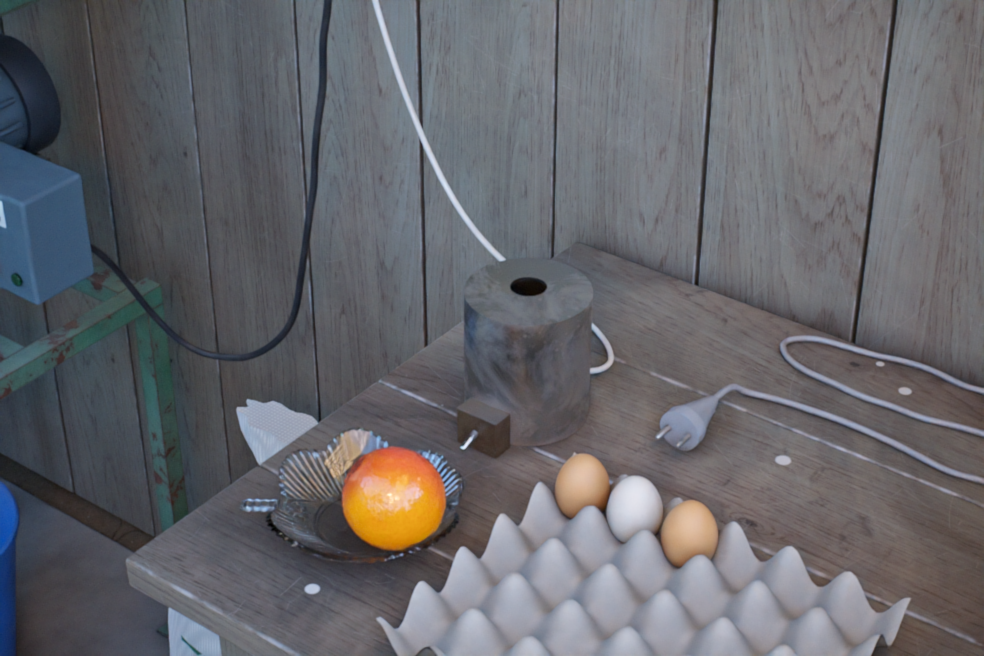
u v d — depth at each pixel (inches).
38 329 98.15
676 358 63.43
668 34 63.97
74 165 89.39
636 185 67.98
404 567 54.16
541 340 56.89
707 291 67.10
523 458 58.64
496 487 57.38
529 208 71.92
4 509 89.84
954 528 55.58
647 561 52.93
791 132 62.71
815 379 62.33
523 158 70.91
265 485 57.46
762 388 61.89
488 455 58.73
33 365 77.90
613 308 66.14
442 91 71.94
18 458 105.92
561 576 52.67
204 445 93.39
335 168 77.74
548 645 50.47
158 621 94.81
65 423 100.92
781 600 52.15
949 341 62.57
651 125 66.27
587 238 70.68
